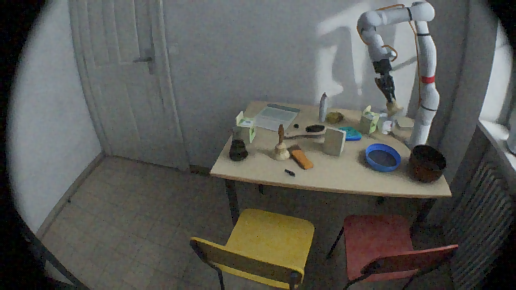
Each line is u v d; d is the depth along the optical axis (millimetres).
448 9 942
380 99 1410
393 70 1284
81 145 1910
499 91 807
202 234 1571
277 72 1465
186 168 2076
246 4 1253
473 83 985
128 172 2087
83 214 1583
